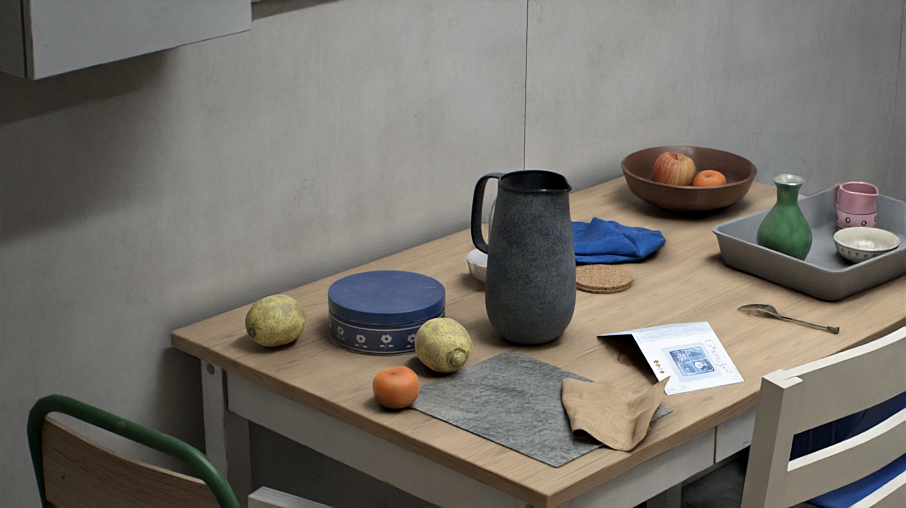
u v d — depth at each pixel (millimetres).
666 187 3336
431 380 2728
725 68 3783
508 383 2724
